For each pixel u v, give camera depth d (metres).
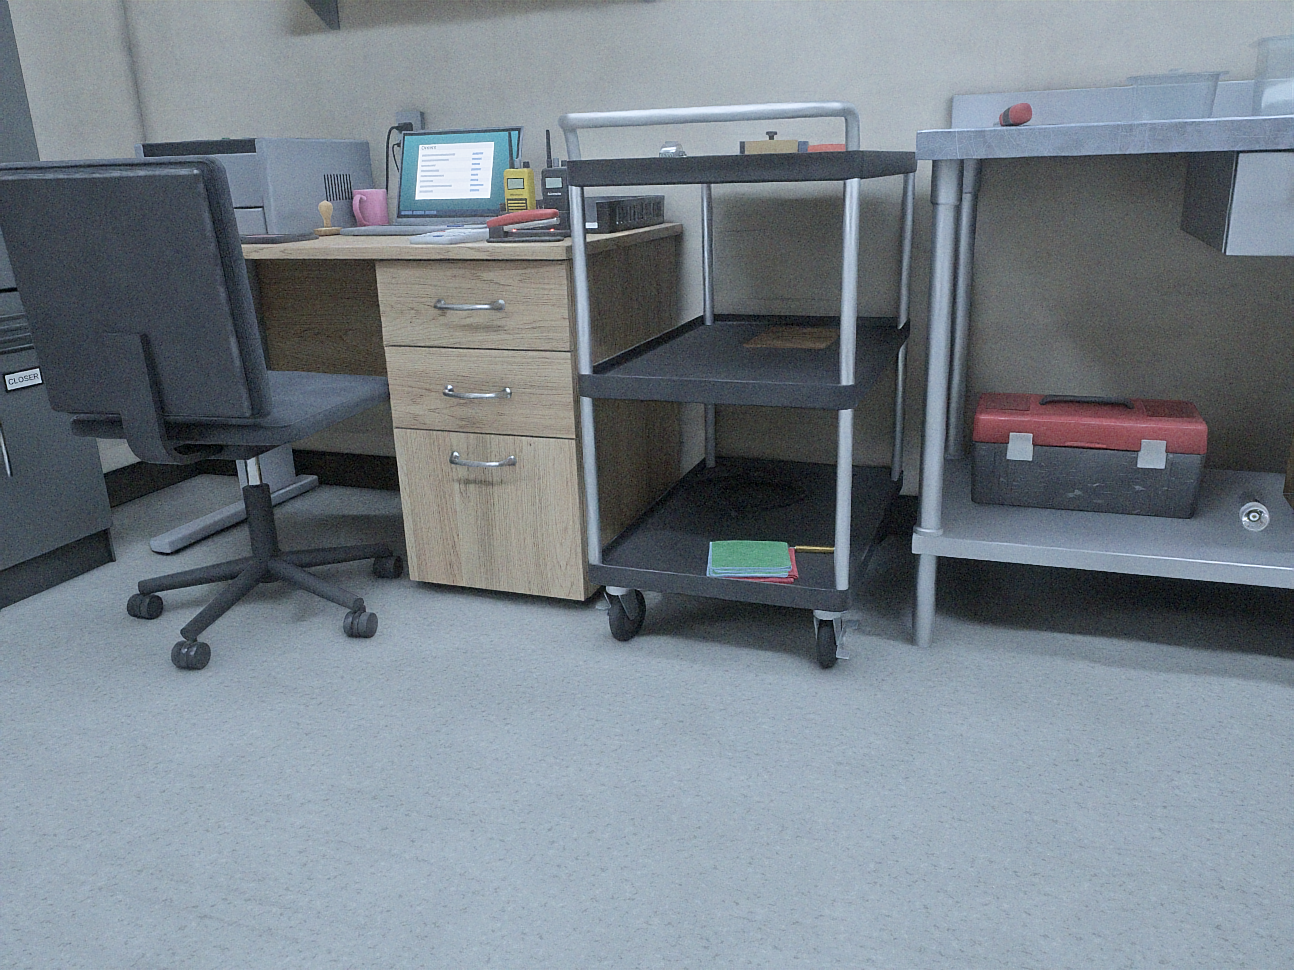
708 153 2.353
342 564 2.385
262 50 2.666
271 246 2.045
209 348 1.680
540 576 2.081
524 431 1.994
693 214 2.407
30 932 1.240
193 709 1.751
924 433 1.776
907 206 2.176
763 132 2.298
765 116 1.462
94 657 1.955
